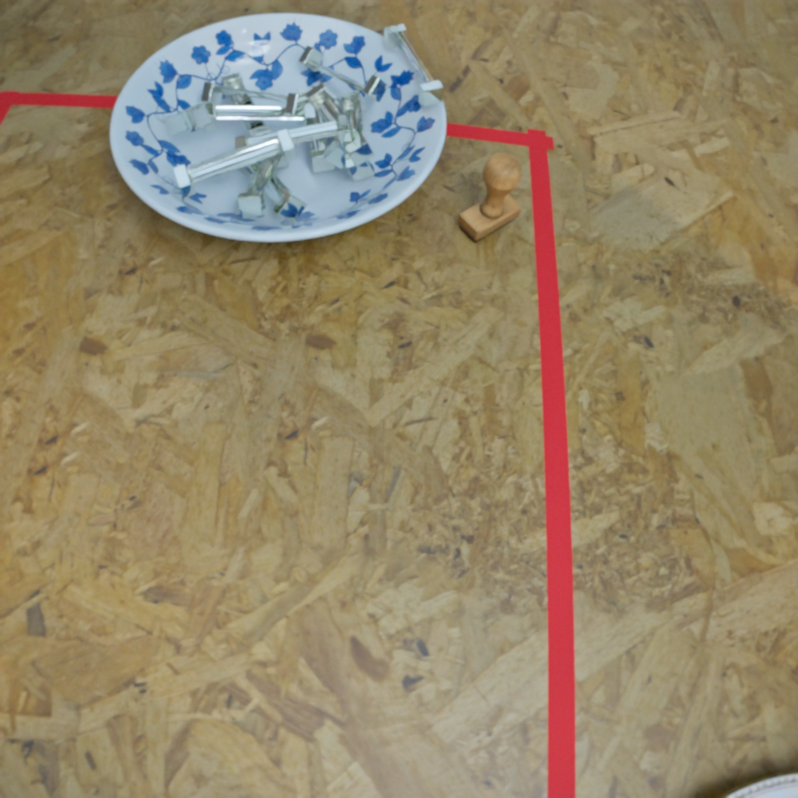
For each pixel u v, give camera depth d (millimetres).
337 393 440
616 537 411
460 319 474
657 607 393
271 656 364
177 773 331
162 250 480
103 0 614
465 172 538
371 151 471
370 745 347
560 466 430
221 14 612
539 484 423
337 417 433
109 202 497
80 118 536
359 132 497
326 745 345
